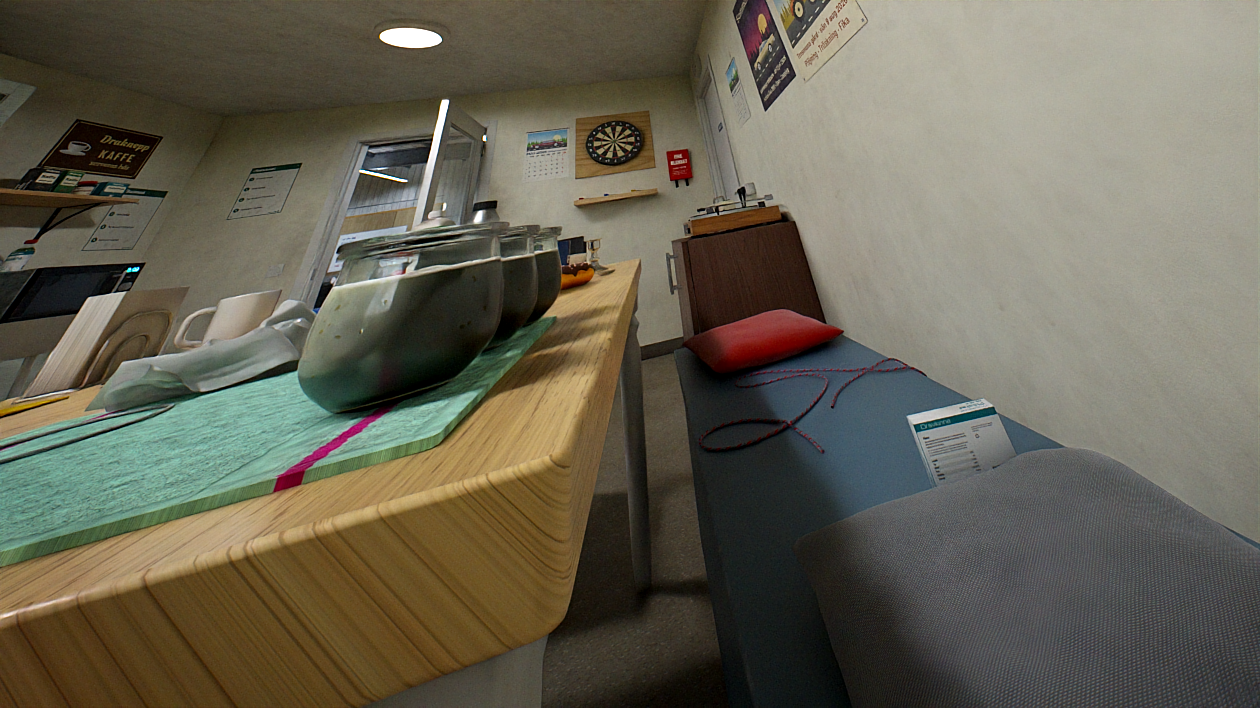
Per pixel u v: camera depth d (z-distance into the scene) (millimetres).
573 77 3776
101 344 571
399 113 3547
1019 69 612
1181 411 458
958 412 496
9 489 185
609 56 3485
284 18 2303
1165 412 473
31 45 2162
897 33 882
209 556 114
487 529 122
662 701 703
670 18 3047
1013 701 221
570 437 147
